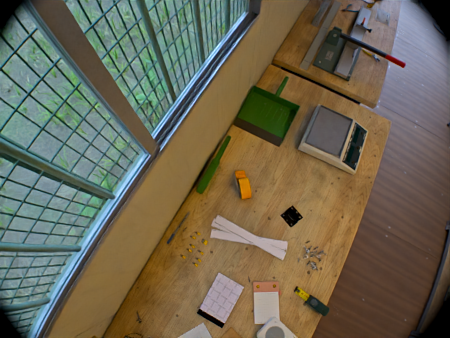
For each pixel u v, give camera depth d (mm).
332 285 843
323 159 983
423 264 1648
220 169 1003
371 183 968
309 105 1097
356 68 1169
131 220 582
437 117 2078
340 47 1203
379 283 1624
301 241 900
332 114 1008
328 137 972
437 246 1686
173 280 864
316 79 1171
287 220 928
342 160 946
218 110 800
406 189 1853
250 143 1039
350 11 1320
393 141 1998
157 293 849
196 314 824
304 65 1175
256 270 870
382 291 1604
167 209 817
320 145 961
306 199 953
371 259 1685
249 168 1001
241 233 909
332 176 982
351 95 1134
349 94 1136
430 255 1667
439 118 2074
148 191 593
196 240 910
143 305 835
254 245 900
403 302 1565
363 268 1666
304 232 911
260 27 767
